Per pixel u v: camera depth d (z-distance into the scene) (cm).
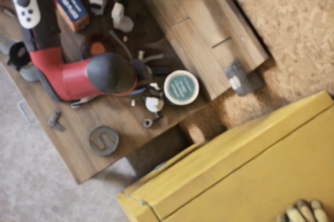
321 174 98.3
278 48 113.4
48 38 103.7
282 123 98.8
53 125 167.3
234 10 117.6
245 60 126.4
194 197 93.4
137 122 172.6
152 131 172.9
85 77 102.0
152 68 173.3
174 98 166.6
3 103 250.8
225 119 181.0
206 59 153.2
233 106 164.6
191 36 153.9
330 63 97.7
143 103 174.1
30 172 247.2
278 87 125.0
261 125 111.6
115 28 177.2
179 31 162.0
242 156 96.3
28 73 155.3
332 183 98.3
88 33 175.2
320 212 93.7
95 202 249.8
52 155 250.3
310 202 96.9
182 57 175.4
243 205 94.6
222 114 180.8
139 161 256.9
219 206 93.8
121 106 172.7
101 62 100.6
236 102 159.7
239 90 136.1
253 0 111.5
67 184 249.1
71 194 248.5
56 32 105.2
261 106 142.3
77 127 168.9
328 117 100.6
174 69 178.2
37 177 247.3
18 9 102.6
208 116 199.6
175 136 262.3
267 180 96.2
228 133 159.8
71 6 163.7
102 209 249.7
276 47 114.0
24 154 248.2
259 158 96.7
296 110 99.8
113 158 169.1
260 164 96.6
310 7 93.2
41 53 103.6
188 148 245.5
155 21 180.1
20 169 246.7
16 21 171.8
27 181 246.2
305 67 107.2
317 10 91.7
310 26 96.7
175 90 167.1
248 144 96.9
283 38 108.8
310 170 98.0
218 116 186.9
